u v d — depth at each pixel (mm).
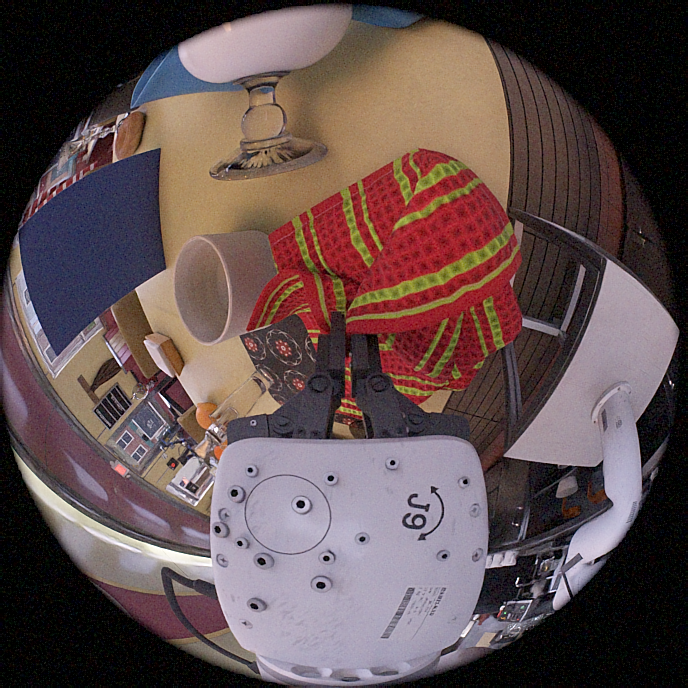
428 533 52
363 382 108
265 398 370
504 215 80
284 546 50
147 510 2250
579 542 88
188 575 1562
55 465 639
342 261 130
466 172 73
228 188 166
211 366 408
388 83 70
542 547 438
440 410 214
